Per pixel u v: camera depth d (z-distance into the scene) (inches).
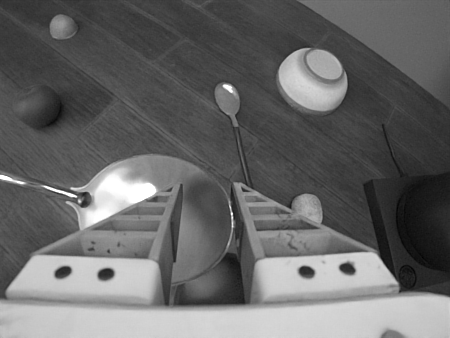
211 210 4.80
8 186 12.96
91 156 14.33
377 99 19.47
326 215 15.27
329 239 3.27
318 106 16.89
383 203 15.01
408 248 13.81
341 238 3.13
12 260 11.75
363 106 18.91
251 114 16.96
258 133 16.52
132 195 5.84
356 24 20.87
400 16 18.20
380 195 15.17
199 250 4.64
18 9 17.44
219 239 4.46
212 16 19.84
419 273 13.76
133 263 2.60
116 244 3.13
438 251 11.94
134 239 3.11
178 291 5.24
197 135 15.81
